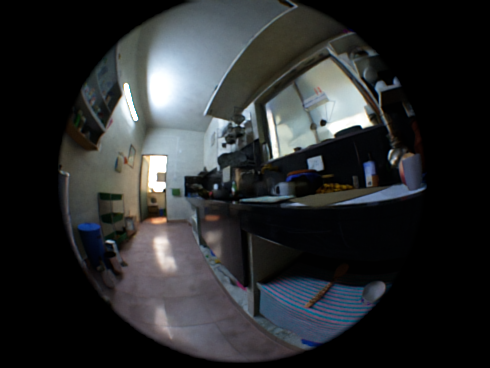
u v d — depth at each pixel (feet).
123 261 1.677
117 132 3.427
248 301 1.105
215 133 8.676
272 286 0.956
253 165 4.118
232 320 0.989
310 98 2.213
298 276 1.036
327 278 0.772
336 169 1.807
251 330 0.686
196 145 11.662
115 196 2.999
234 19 1.281
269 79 3.359
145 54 1.711
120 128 3.654
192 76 4.821
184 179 10.563
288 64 2.444
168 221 9.047
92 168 1.673
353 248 0.298
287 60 2.310
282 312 0.594
